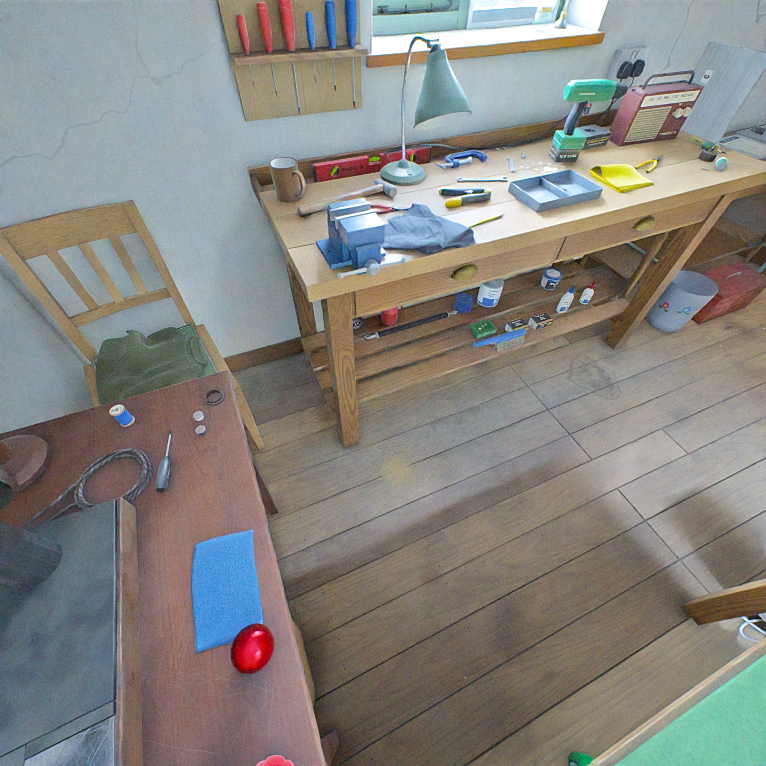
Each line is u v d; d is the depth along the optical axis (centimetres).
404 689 112.4
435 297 208.8
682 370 193.1
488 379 187.2
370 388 156.9
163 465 73.0
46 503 70.1
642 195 120.2
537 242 110.8
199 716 52.2
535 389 183.8
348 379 127.9
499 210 113.3
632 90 122.5
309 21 102.3
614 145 145.5
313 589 129.0
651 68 161.4
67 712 47.7
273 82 111.8
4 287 118.4
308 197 116.3
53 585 56.3
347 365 122.4
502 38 132.8
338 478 153.2
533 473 156.1
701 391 184.8
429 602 126.3
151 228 127.8
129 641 54.6
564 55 142.4
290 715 52.4
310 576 130.6
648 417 174.7
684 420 173.9
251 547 65.6
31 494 71.2
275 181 109.9
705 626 124.1
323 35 108.8
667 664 117.6
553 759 104.1
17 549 51.7
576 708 110.7
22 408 107.5
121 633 53.5
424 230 101.1
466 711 109.6
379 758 103.5
